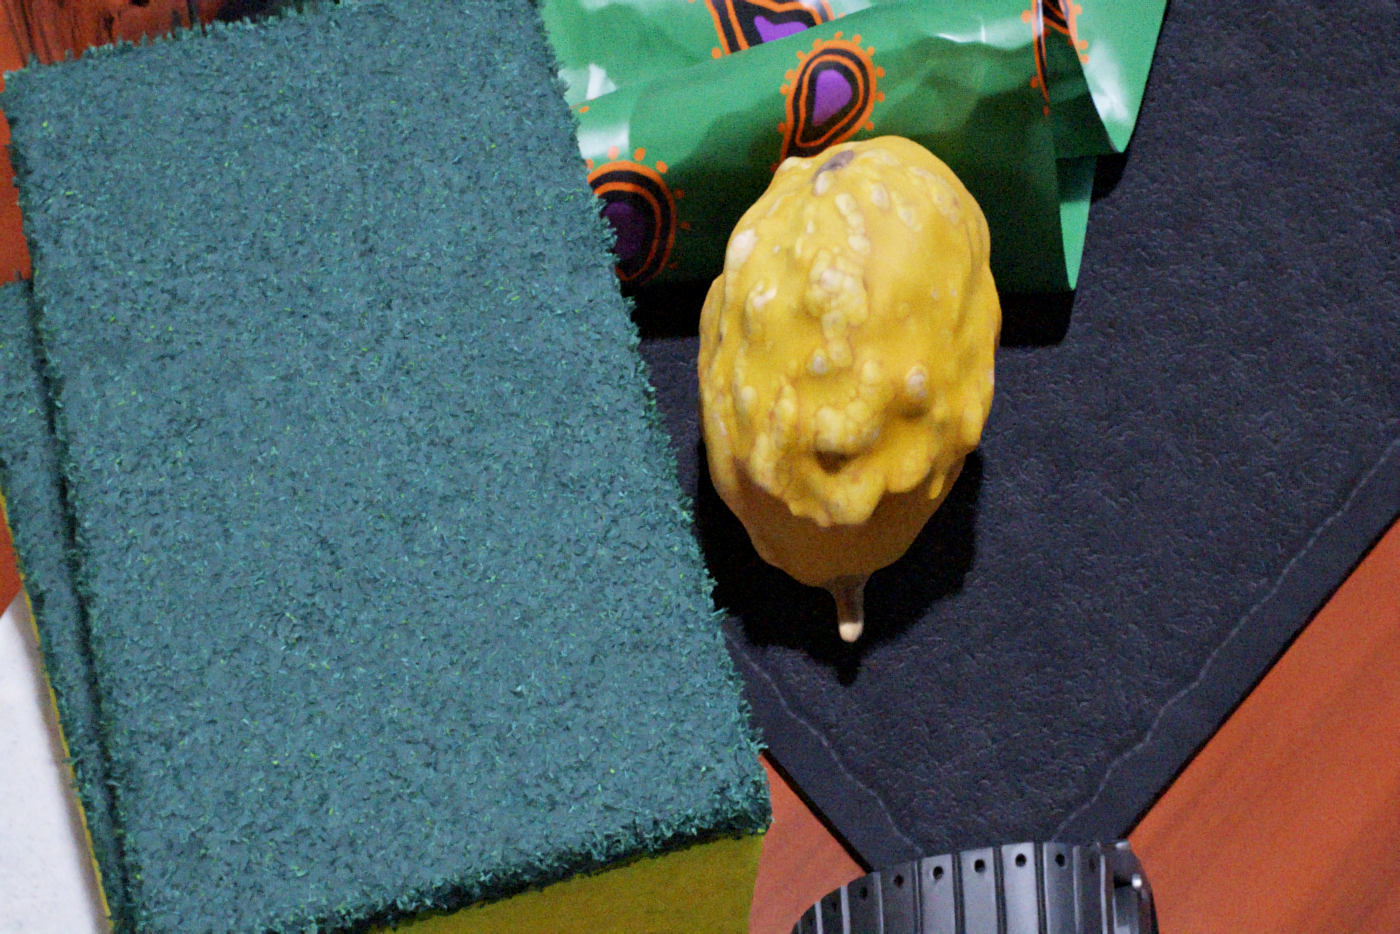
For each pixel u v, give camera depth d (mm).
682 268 588
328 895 397
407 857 400
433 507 432
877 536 547
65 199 458
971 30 557
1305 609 568
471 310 452
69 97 469
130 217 457
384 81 476
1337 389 591
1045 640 566
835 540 544
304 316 449
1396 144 619
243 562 424
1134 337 598
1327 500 579
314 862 398
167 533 426
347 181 464
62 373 440
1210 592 570
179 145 466
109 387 439
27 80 471
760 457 532
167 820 401
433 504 432
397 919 402
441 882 399
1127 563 574
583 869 407
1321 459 584
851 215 526
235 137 468
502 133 472
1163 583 571
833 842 552
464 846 402
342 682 415
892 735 557
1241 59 631
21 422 485
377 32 482
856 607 557
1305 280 604
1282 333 598
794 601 572
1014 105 559
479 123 473
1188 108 625
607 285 457
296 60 477
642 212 575
